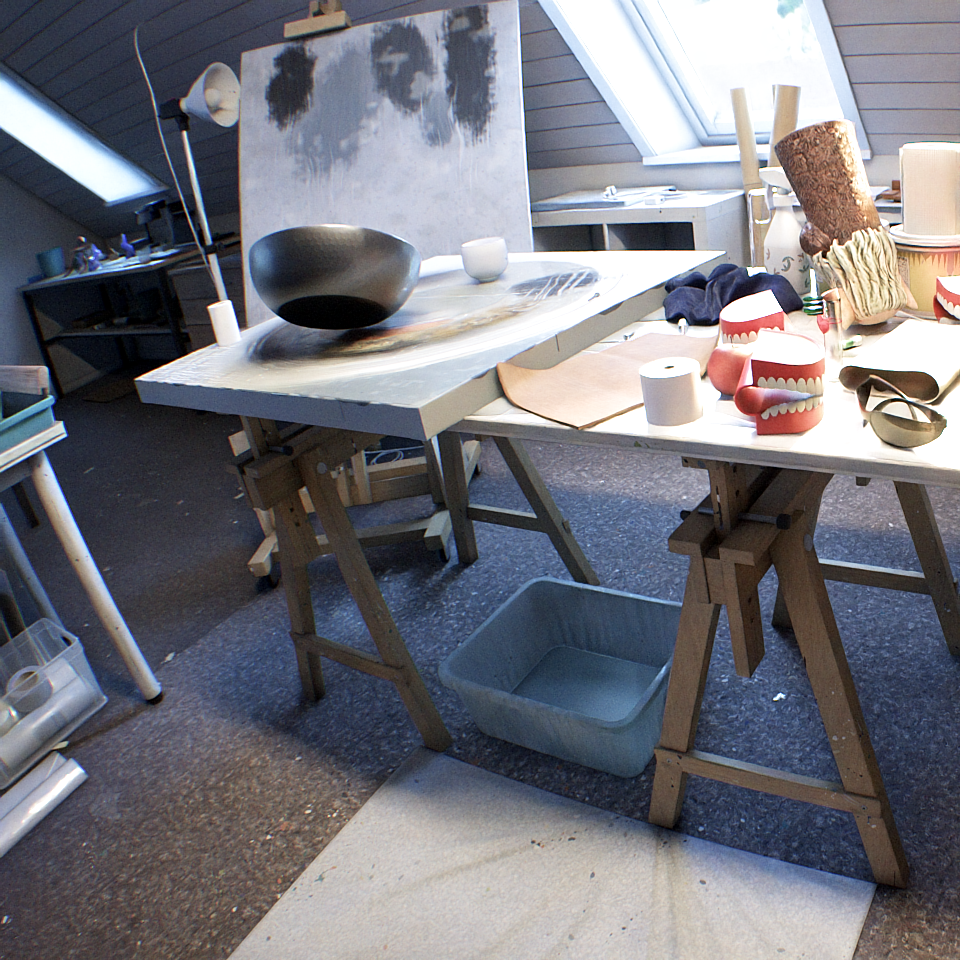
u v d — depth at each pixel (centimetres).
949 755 146.1
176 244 312.3
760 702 160.0
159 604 187.7
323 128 190.9
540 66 233.0
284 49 184.5
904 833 130.5
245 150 185.6
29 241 346.7
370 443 143.7
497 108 202.4
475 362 96.2
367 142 194.6
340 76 190.1
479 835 128.0
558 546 189.7
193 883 111.0
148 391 105.2
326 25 183.4
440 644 175.9
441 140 199.8
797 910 117.1
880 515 225.0
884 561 204.6
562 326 108.1
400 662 139.5
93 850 112.7
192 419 323.1
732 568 93.2
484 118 201.9
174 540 220.2
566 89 243.4
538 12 208.9
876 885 121.1
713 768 121.4
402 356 100.9
